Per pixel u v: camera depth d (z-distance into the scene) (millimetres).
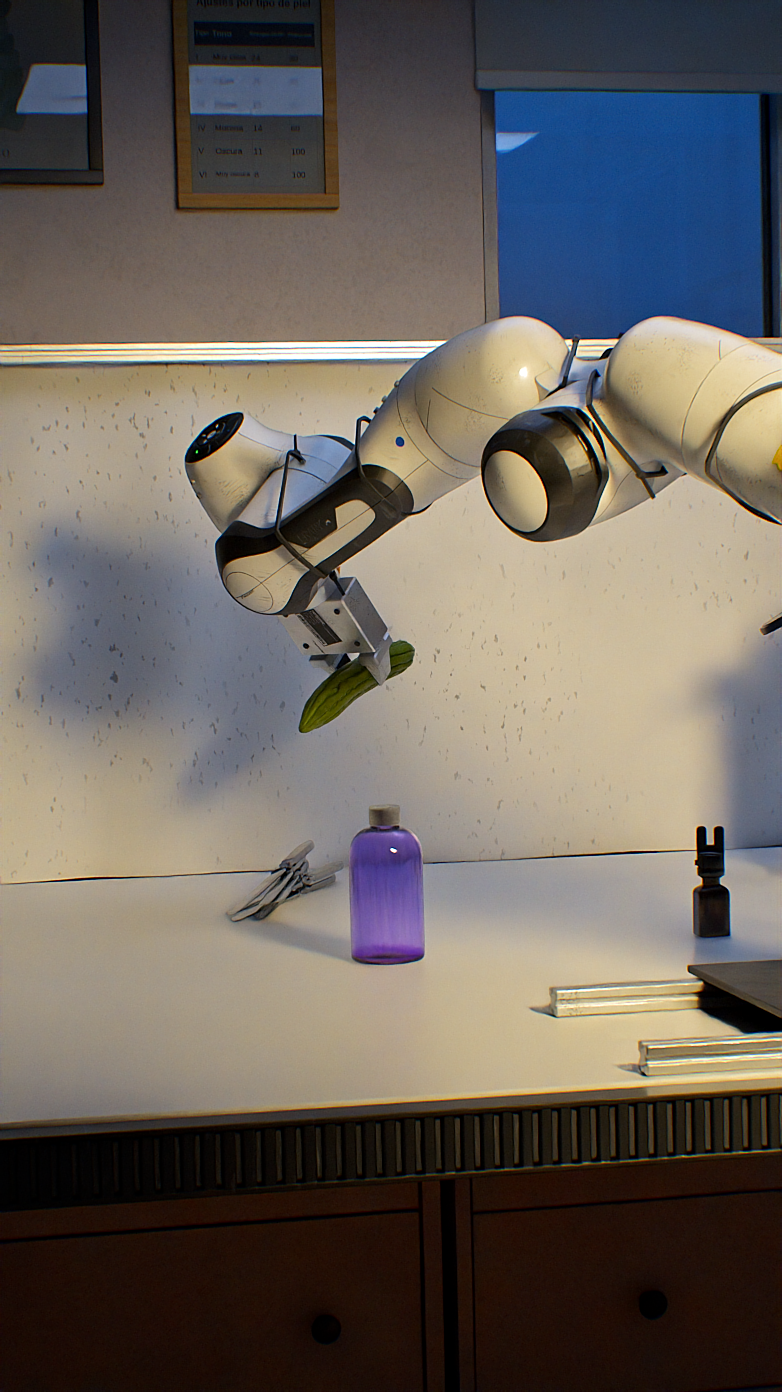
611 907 2480
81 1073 1731
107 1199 1565
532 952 2211
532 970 2115
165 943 2317
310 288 3369
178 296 3335
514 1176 2996
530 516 1990
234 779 2843
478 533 2878
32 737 2789
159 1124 1581
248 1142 1581
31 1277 2900
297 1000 1998
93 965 2200
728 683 2933
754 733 2950
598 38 3412
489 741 2888
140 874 2823
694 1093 1634
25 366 2771
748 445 1859
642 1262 3032
